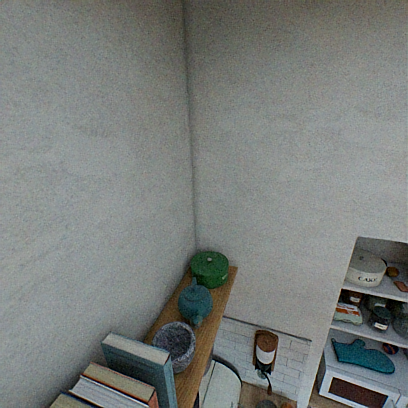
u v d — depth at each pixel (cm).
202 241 113.8
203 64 80.7
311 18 66.4
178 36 74.6
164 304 88.9
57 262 42.7
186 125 88.3
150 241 73.4
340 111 73.0
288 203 91.2
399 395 121.3
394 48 63.5
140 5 56.0
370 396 129.5
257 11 69.8
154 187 71.8
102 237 52.9
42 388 43.5
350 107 71.7
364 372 130.1
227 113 84.8
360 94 69.7
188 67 82.7
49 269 41.4
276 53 72.4
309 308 108.9
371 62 66.0
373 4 61.5
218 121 87.1
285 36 69.9
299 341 118.6
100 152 49.3
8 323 36.3
